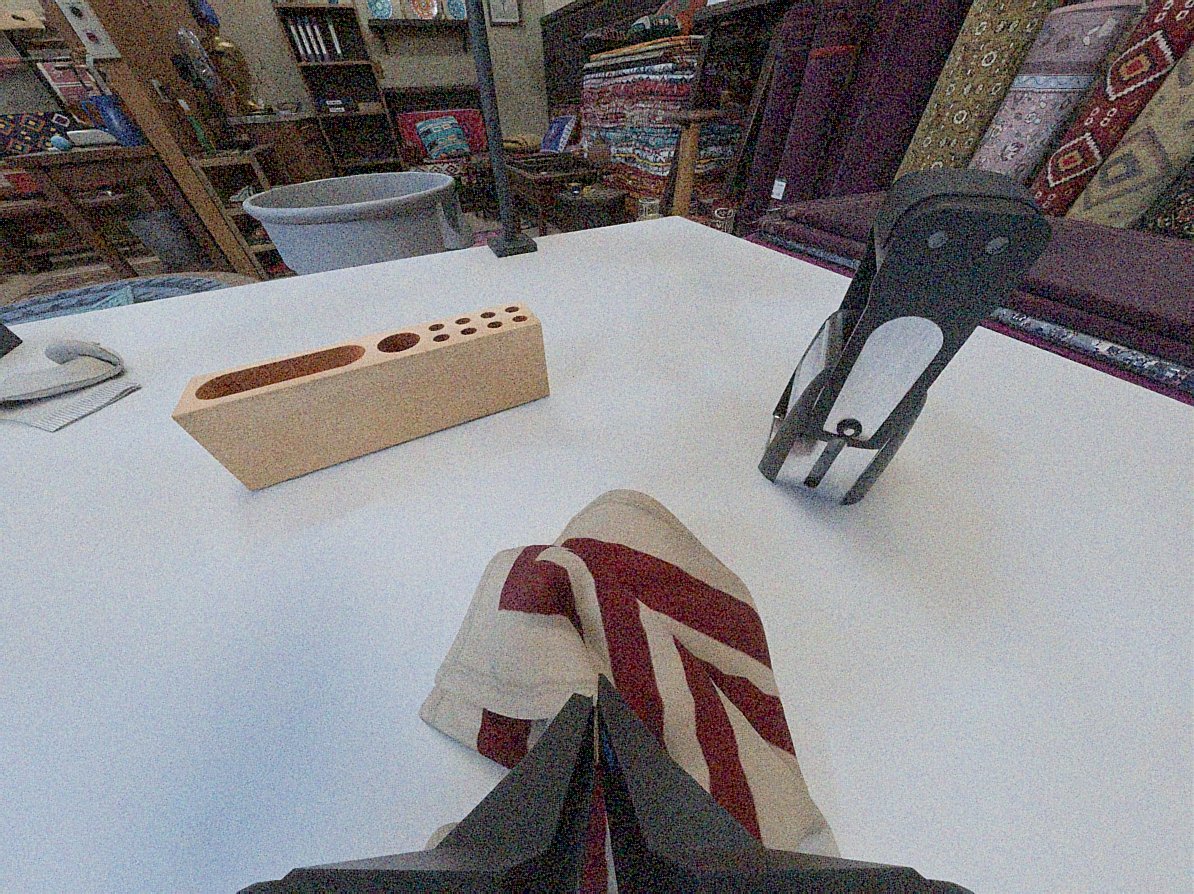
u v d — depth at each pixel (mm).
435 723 122
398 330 224
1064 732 121
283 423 193
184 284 1171
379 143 3707
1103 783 112
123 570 176
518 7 3492
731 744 91
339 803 115
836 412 159
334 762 122
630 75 1850
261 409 184
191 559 179
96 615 160
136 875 104
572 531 153
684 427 239
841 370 147
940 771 116
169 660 146
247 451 194
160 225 2058
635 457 221
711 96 1699
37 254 2810
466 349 215
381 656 145
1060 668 135
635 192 2098
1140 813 106
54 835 110
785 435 184
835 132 1119
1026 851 102
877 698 130
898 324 128
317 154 2918
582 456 223
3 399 266
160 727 130
